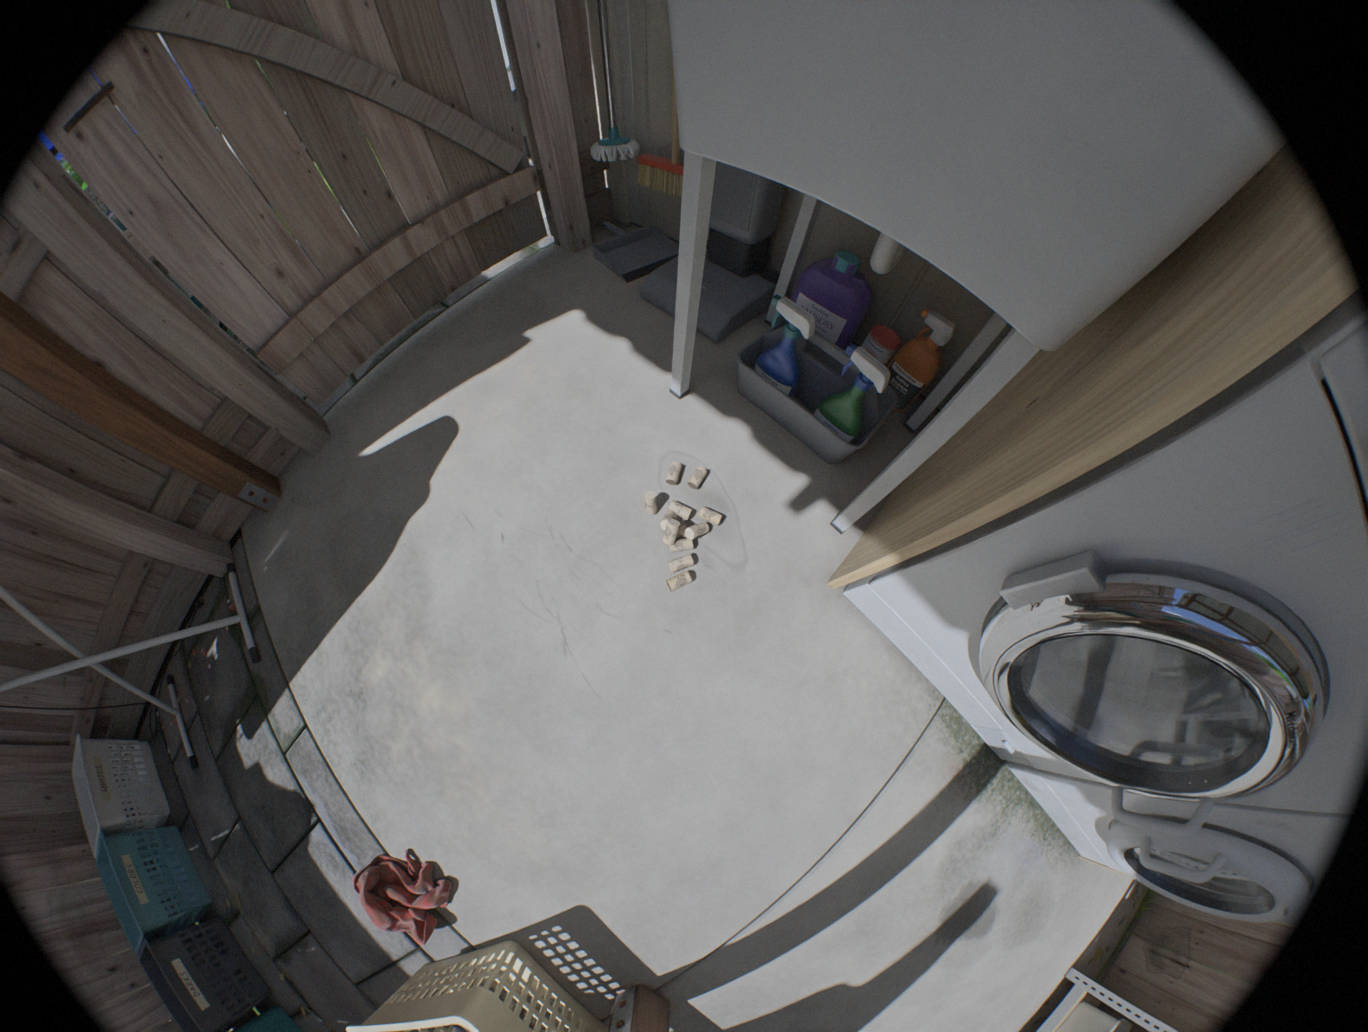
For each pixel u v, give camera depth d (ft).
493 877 1.707
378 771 1.895
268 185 1.030
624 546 2.369
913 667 2.091
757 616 2.225
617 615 2.240
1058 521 0.723
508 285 3.245
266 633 2.169
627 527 2.407
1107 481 0.531
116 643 1.322
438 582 2.308
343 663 2.121
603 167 2.880
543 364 2.851
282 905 1.368
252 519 2.502
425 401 2.788
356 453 2.658
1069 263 0.441
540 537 2.395
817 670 2.115
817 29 0.364
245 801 1.666
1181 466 0.328
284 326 1.863
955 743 1.909
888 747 1.941
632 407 2.690
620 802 1.897
